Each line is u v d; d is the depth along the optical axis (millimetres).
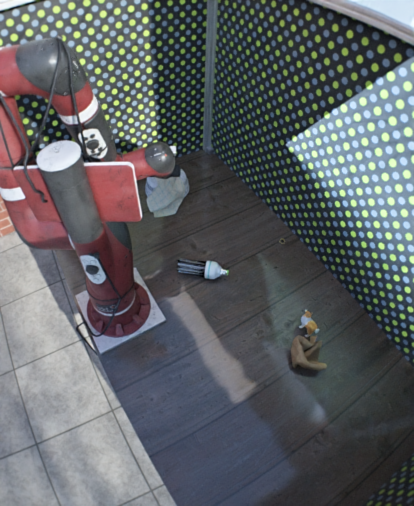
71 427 1459
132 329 968
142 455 1401
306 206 1112
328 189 979
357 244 963
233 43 1040
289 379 910
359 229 931
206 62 1189
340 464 755
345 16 638
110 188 626
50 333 1764
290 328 1009
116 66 1023
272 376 915
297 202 1147
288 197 1182
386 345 970
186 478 740
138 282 1079
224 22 1021
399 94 627
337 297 1079
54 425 1456
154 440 798
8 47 503
